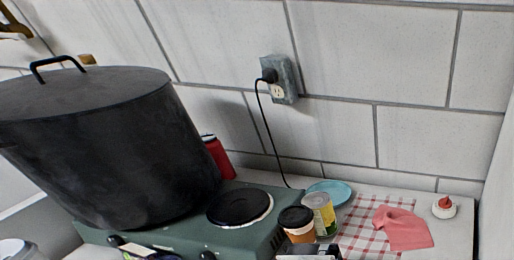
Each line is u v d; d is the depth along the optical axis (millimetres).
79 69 540
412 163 852
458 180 866
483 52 611
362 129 800
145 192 579
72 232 708
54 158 481
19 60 851
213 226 652
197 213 683
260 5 628
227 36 688
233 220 647
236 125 872
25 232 626
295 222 607
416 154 827
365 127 793
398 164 864
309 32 647
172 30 703
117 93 499
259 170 968
